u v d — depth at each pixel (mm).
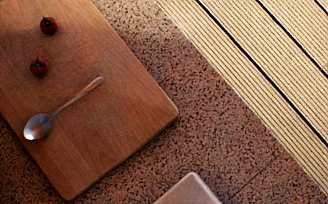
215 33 1967
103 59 977
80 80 969
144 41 1008
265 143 970
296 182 956
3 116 954
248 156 965
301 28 1975
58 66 974
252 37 1965
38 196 946
